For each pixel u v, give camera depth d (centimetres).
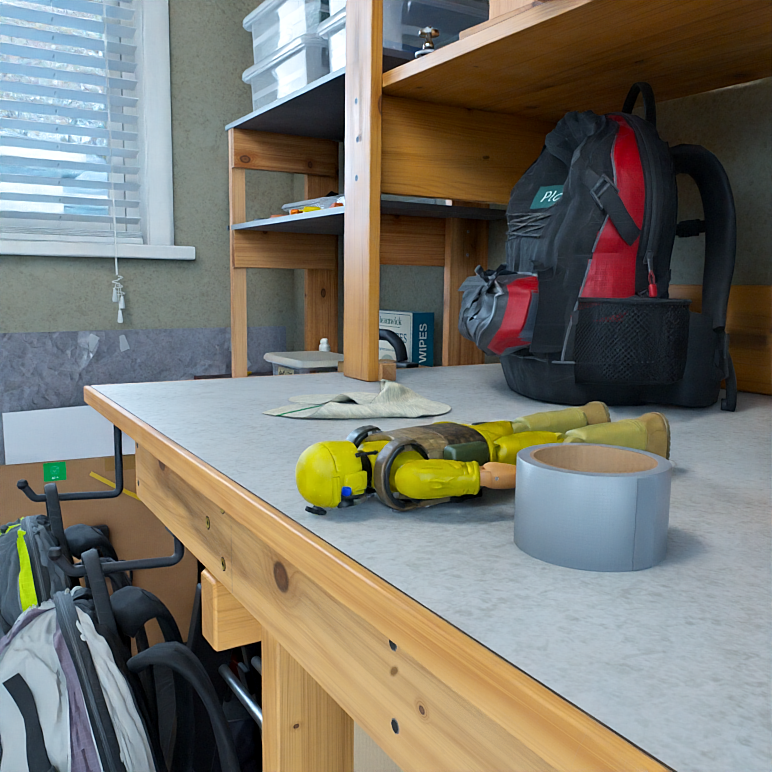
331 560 38.9
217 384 102.5
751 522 45.4
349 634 43.1
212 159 208.4
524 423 56.2
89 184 196.5
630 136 84.2
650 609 32.9
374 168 103.0
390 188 107.9
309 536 41.8
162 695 168.5
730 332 101.4
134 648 194.9
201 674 71.0
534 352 86.5
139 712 67.7
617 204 81.1
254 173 215.0
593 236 82.7
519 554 39.4
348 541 41.1
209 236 210.6
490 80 98.0
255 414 79.8
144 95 197.2
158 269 204.5
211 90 206.0
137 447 85.6
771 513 47.3
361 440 48.1
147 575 195.3
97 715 65.0
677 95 104.3
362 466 45.2
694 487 53.1
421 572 36.8
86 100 195.4
